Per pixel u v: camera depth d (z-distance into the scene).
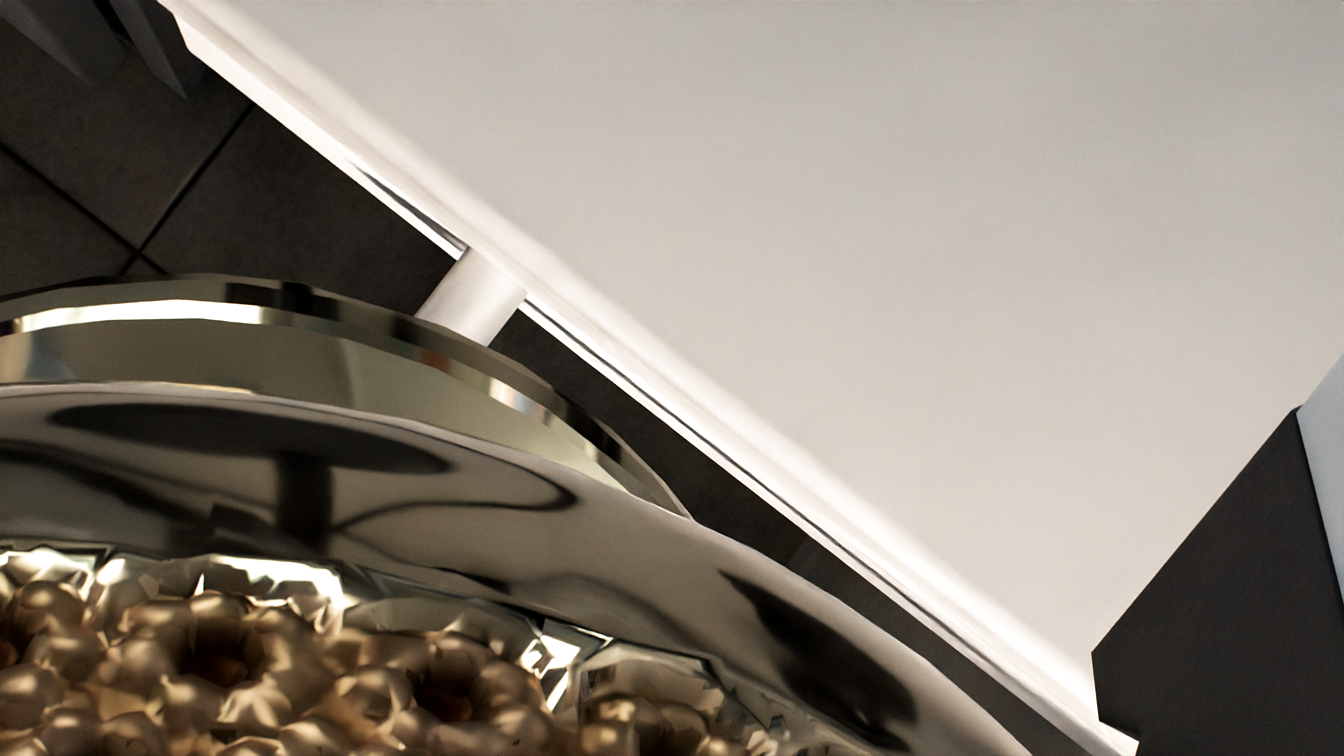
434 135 0.341
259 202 1.283
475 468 0.088
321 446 0.086
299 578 0.079
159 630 0.077
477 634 0.080
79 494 0.081
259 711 0.076
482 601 0.080
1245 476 0.091
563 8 0.343
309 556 0.080
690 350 0.346
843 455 0.349
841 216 0.348
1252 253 0.355
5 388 0.089
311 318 0.119
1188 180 0.353
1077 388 0.353
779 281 0.347
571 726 0.079
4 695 0.075
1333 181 0.356
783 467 0.351
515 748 0.077
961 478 0.351
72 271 1.273
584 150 0.344
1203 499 0.355
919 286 0.350
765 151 0.347
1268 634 0.086
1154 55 0.352
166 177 1.277
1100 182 0.352
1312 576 0.085
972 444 0.351
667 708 0.081
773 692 0.083
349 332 0.120
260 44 0.339
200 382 0.117
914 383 0.350
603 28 0.343
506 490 0.087
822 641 0.088
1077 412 0.353
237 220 1.282
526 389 0.123
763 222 0.347
